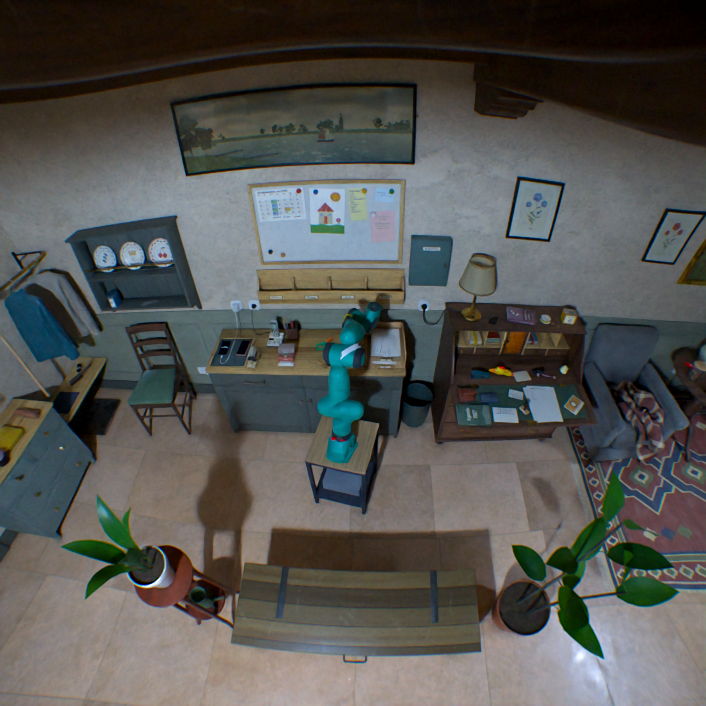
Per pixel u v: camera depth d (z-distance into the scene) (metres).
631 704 1.566
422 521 2.501
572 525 2.343
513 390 2.365
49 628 1.892
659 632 1.770
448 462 2.843
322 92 1.685
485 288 2.190
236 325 2.855
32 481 2.105
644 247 2.128
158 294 2.666
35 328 2.352
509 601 1.800
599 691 1.606
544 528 2.361
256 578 1.798
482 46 0.383
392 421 2.848
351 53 1.319
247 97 1.702
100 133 1.806
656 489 2.437
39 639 1.851
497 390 2.373
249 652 1.858
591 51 0.370
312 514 2.575
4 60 0.403
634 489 2.467
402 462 2.866
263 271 2.501
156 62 0.407
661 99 0.501
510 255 2.314
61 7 0.365
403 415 3.078
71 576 2.129
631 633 1.777
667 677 1.632
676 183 1.797
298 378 2.559
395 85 1.632
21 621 1.919
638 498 2.406
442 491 2.664
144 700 1.651
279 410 2.834
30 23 0.376
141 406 2.801
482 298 2.572
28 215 2.170
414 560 2.295
